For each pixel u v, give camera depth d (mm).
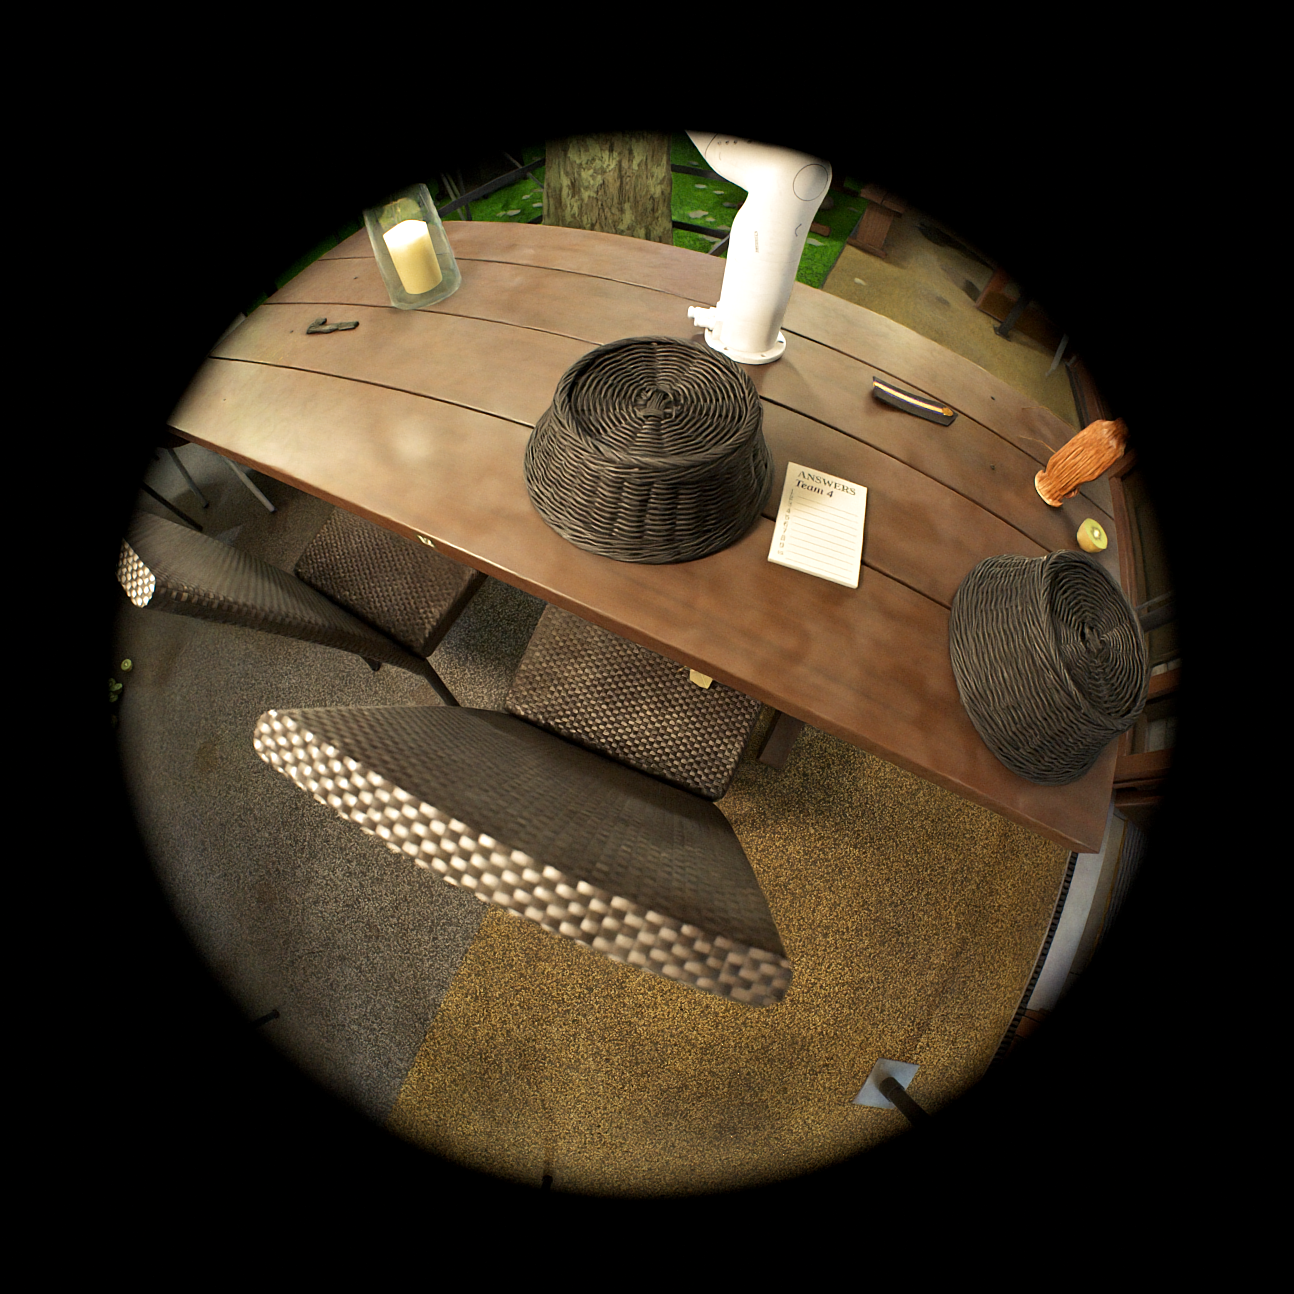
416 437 507
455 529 467
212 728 1122
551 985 978
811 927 1031
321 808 1078
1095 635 359
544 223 1207
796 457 507
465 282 622
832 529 472
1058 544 495
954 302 1912
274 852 1031
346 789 235
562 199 1056
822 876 1069
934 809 1119
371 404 527
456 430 509
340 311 612
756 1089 896
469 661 1210
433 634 757
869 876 1068
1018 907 1029
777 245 388
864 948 1012
